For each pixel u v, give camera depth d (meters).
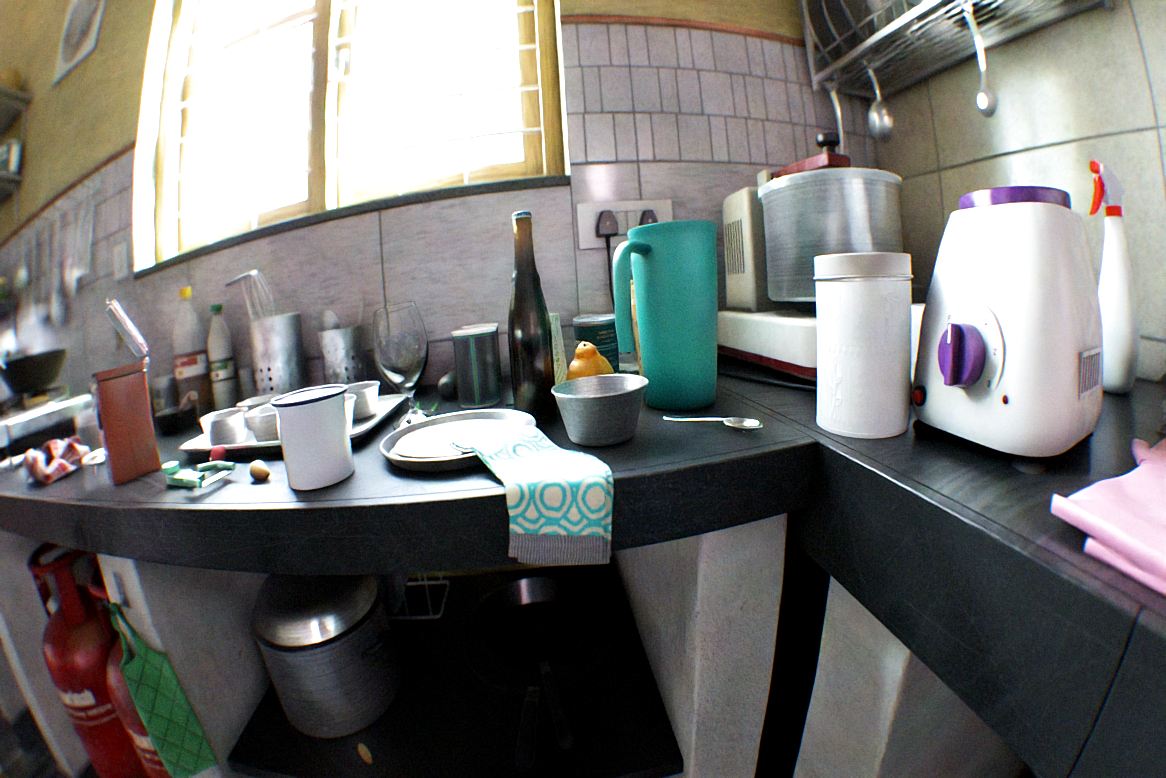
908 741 0.303
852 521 0.341
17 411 0.466
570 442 0.483
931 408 0.336
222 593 0.538
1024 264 0.235
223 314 0.860
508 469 0.397
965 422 0.293
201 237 0.971
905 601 0.266
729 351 0.837
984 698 0.171
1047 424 0.216
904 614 0.265
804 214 0.584
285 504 0.352
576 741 0.557
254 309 0.871
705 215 0.974
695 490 0.386
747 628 0.448
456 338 0.676
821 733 0.405
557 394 0.458
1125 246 0.269
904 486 0.275
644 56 0.914
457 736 0.566
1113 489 0.139
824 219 0.562
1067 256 0.210
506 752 0.541
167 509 0.325
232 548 0.340
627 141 0.935
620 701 0.624
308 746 0.502
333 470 0.400
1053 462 0.229
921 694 0.293
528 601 0.885
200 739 0.384
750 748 0.480
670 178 0.955
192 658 0.426
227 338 0.814
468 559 0.368
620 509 0.379
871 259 0.354
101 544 0.313
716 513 0.391
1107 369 0.311
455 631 0.812
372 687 0.579
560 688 0.658
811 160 0.651
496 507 0.366
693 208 0.969
